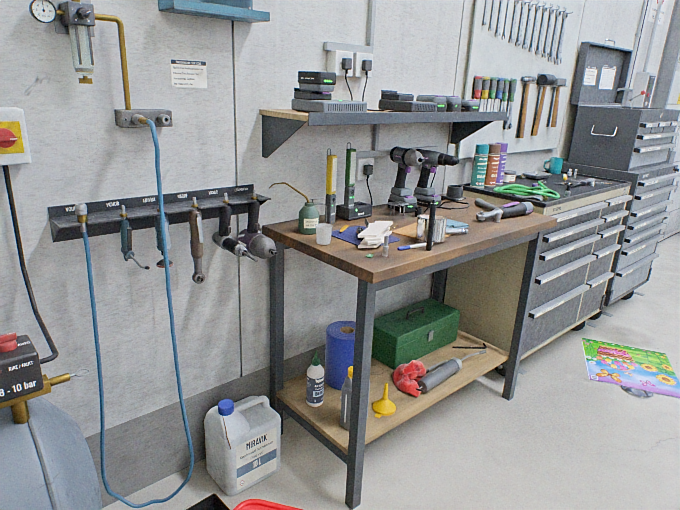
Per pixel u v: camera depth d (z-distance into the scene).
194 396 1.806
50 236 1.346
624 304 3.510
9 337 0.987
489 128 2.529
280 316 1.883
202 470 1.861
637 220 3.025
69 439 1.104
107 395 1.581
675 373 2.664
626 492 1.851
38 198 1.303
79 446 1.123
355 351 1.541
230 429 1.684
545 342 2.580
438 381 2.035
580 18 2.888
